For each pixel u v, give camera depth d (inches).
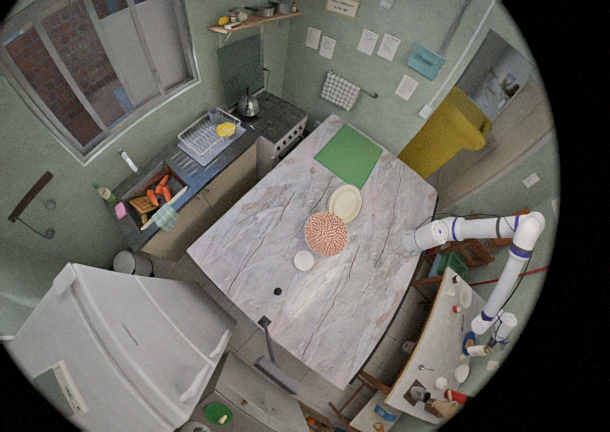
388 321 33.84
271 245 44.23
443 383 20.07
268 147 61.14
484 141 38.68
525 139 27.74
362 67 55.05
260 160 70.86
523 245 13.01
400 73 46.83
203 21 37.04
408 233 43.27
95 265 52.54
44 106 22.13
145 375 11.18
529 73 33.67
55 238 34.42
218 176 53.85
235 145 54.00
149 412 8.79
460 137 47.46
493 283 32.45
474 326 18.90
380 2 34.76
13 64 12.95
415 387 22.42
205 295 56.62
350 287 38.87
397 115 57.41
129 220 41.93
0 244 18.49
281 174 54.15
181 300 36.78
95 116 32.60
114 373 10.33
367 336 32.58
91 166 36.61
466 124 43.15
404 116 55.53
